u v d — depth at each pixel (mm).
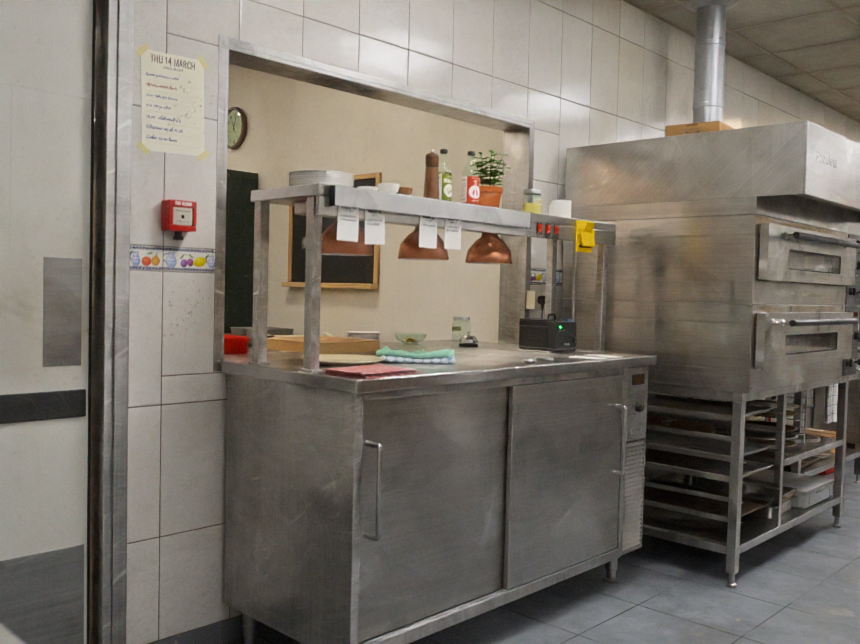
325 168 5231
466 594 2686
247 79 5812
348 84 3096
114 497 2446
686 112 4901
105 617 2450
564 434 3002
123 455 2460
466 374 2554
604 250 3510
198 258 2625
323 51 2945
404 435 2449
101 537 2440
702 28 4316
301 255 5381
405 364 2716
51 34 2320
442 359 2759
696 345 3505
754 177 3327
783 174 3248
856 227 4236
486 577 2756
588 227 3302
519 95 3757
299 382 2403
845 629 3016
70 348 2398
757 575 3587
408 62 3249
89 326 2436
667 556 3822
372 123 4926
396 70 3204
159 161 2515
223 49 2653
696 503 3754
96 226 2441
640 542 3434
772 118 5815
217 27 2636
